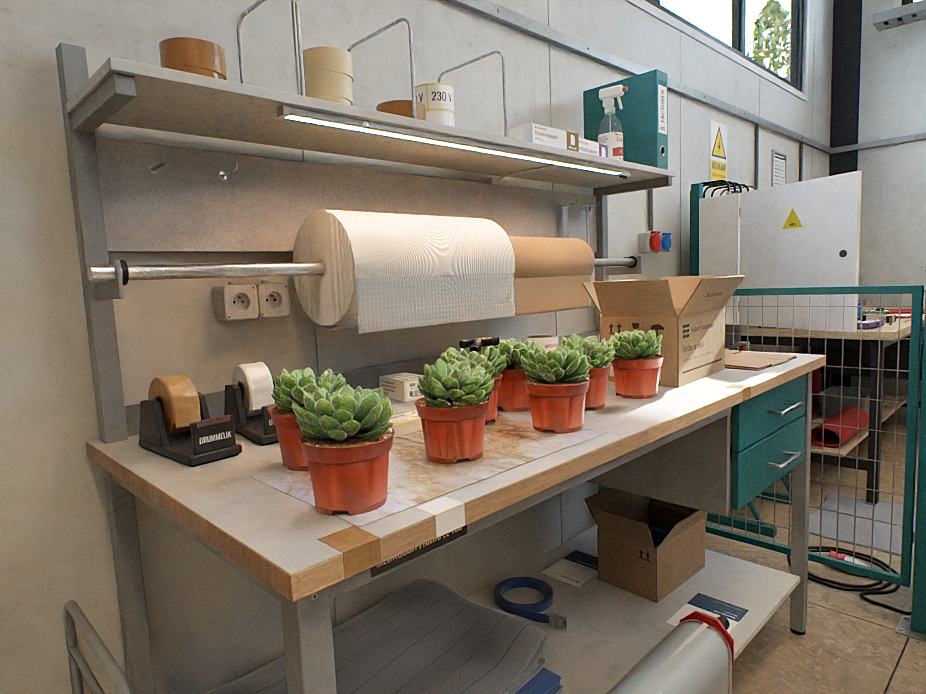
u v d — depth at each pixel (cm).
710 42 294.1
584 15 221.3
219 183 126.8
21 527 108.7
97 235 109.3
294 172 138.8
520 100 198.7
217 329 131.9
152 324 122.5
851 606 205.3
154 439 102.4
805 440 183.0
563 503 227.6
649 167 194.0
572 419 104.1
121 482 108.5
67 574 114.2
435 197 169.6
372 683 127.4
